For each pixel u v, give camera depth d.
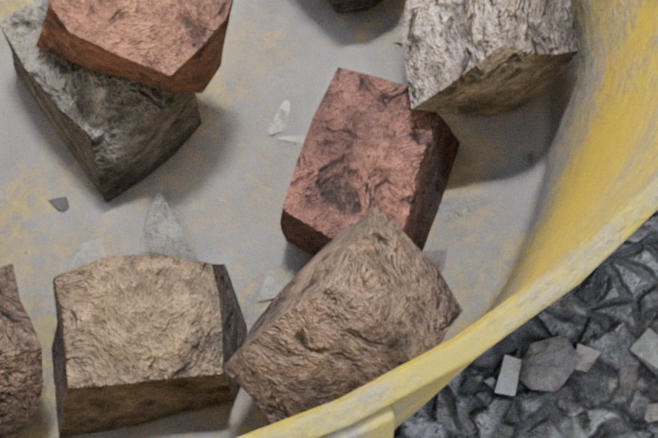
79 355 0.615
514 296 0.371
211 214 0.673
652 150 0.444
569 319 0.664
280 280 0.665
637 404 0.654
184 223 0.672
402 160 0.633
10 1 0.699
